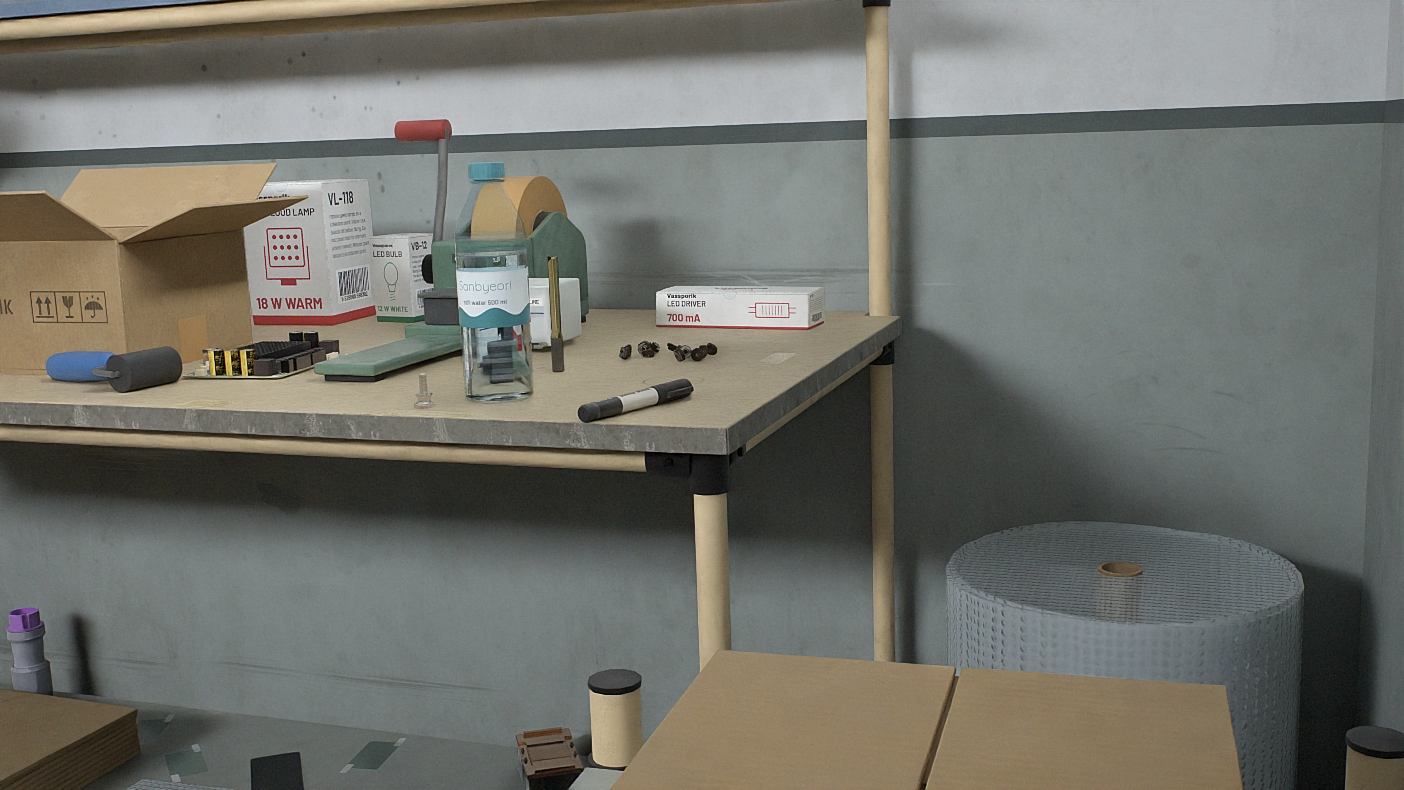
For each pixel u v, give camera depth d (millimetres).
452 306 1625
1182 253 1741
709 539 1208
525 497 2105
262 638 2313
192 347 1626
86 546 2404
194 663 2370
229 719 2291
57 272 1535
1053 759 532
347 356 1485
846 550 1952
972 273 1830
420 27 2030
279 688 2319
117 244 1507
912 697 595
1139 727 557
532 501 2103
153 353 1451
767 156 1893
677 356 1503
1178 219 1736
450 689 2209
